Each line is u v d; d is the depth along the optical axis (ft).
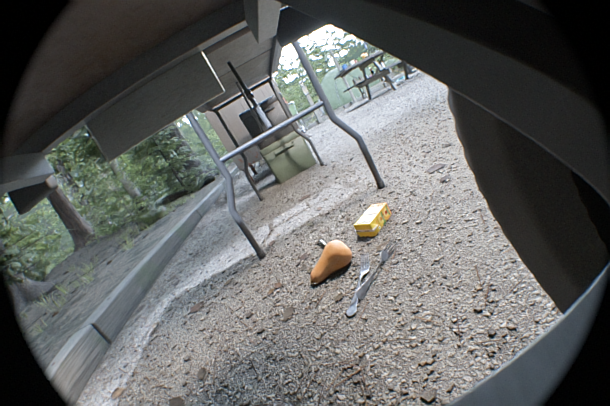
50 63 1.034
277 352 1.641
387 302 1.562
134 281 4.141
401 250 1.935
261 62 4.562
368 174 3.912
